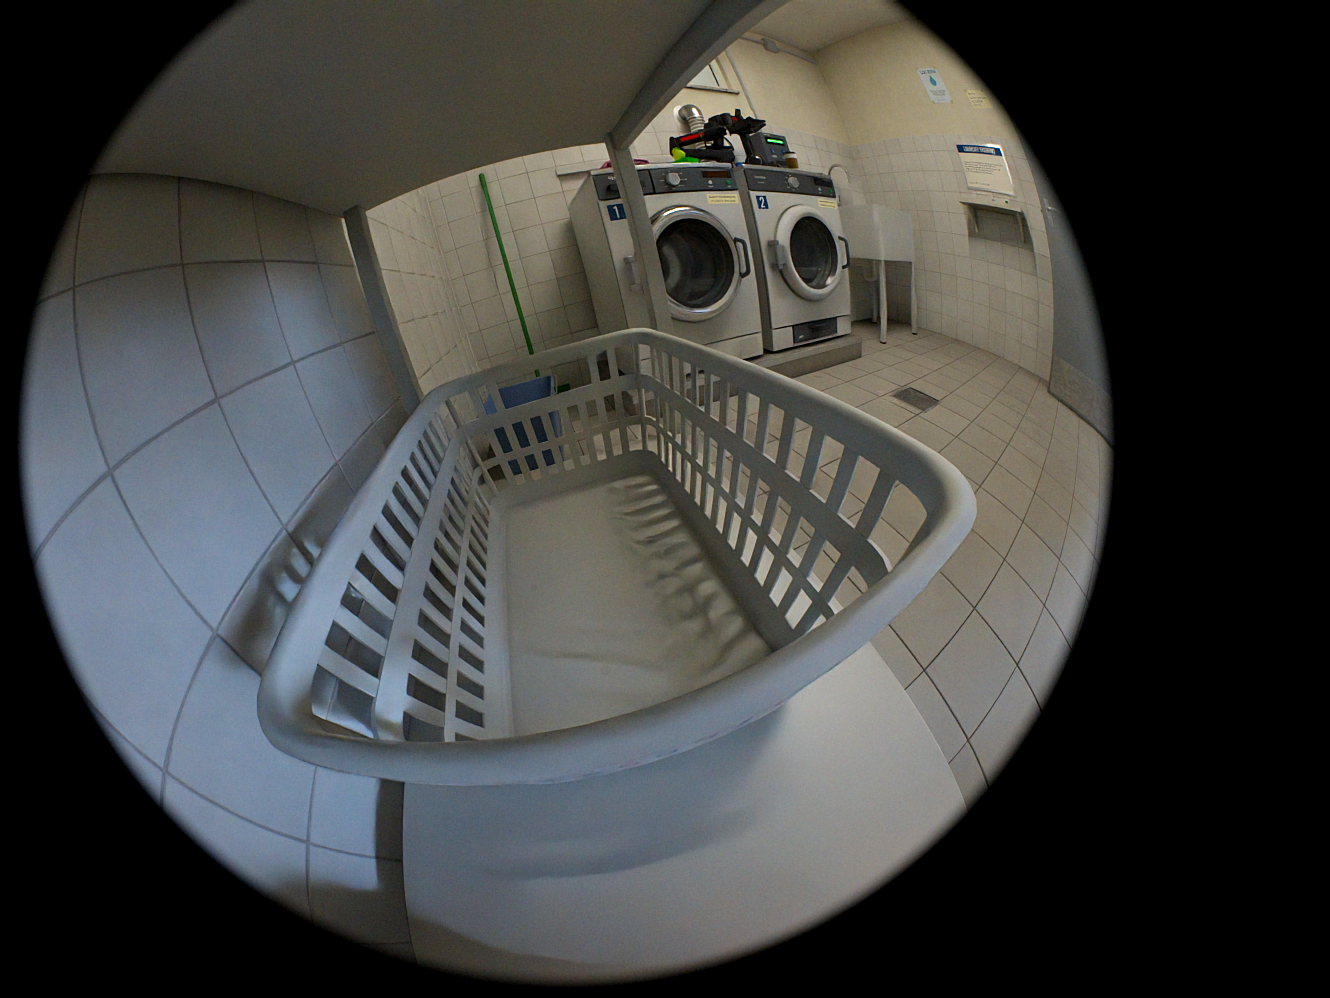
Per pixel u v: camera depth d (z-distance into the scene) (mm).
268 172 212
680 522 491
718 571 390
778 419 1082
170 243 124
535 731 261
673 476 527
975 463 498
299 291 375
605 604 396
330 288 467
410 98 223
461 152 422
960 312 1101
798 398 222
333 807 130
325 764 61
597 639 353
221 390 220
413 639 223
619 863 118
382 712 148
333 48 90
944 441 639
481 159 478
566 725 263
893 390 995
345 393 478
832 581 197
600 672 313
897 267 1560
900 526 515
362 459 487
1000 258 548
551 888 97
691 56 185
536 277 1657
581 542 511
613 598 402
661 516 515
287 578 256
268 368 301
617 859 122
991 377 742
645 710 77
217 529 185
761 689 68
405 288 870
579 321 1780
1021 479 324
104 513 62
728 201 1036
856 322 1925
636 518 527
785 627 257
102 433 69
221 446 212
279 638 115
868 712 157
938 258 1121
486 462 594
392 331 570
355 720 246
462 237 1516
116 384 85
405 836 141
